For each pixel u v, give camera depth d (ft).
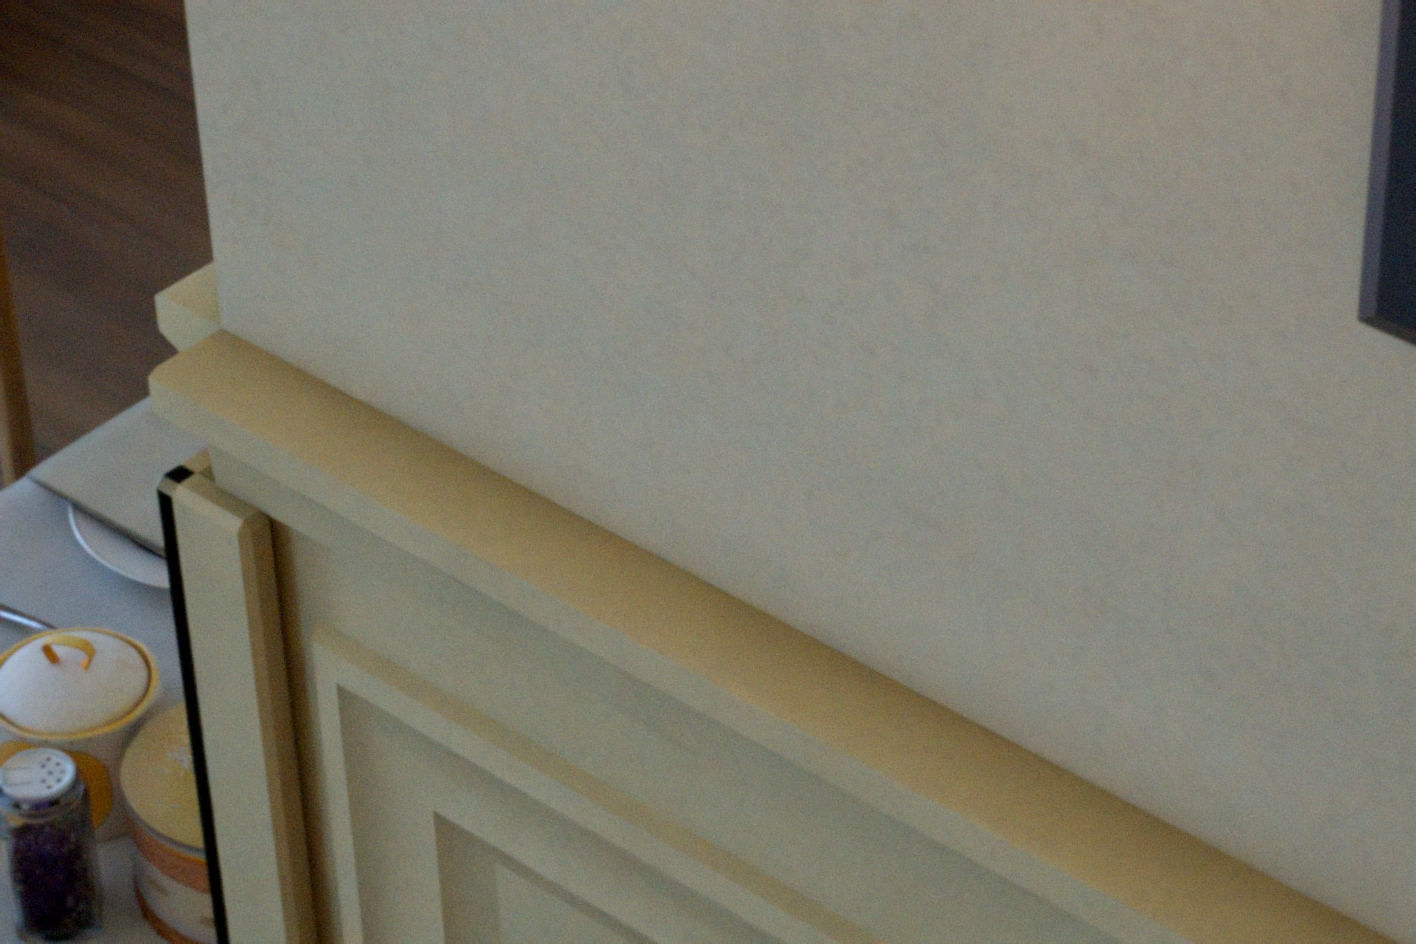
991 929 4.131
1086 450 3.735
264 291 4.510
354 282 4.387
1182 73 3.436
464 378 4.334
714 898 4.392
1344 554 3.574
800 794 4.215
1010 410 3.779
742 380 4.022
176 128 13.959
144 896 7.234
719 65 3.826
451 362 4.336
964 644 3.983
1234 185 3.456
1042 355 3.715
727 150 3.875
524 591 4.244
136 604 7.976
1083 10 3.479
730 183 3.895
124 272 13.272
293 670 4.801
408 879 4.835
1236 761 3.796
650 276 4.042
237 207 4.469
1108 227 3.581
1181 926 3.794
